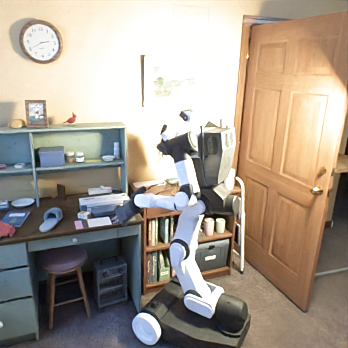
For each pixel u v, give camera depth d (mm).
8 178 2290
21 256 1860
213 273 2705
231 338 1919
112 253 2700
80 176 2471
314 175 2159
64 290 2546
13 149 2210
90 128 2183
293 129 2286
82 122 2358
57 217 1995
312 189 2098
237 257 3044
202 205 1818
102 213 2111
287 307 2421
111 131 2415
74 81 2256
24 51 2058
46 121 2109
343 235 3497
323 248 3233
